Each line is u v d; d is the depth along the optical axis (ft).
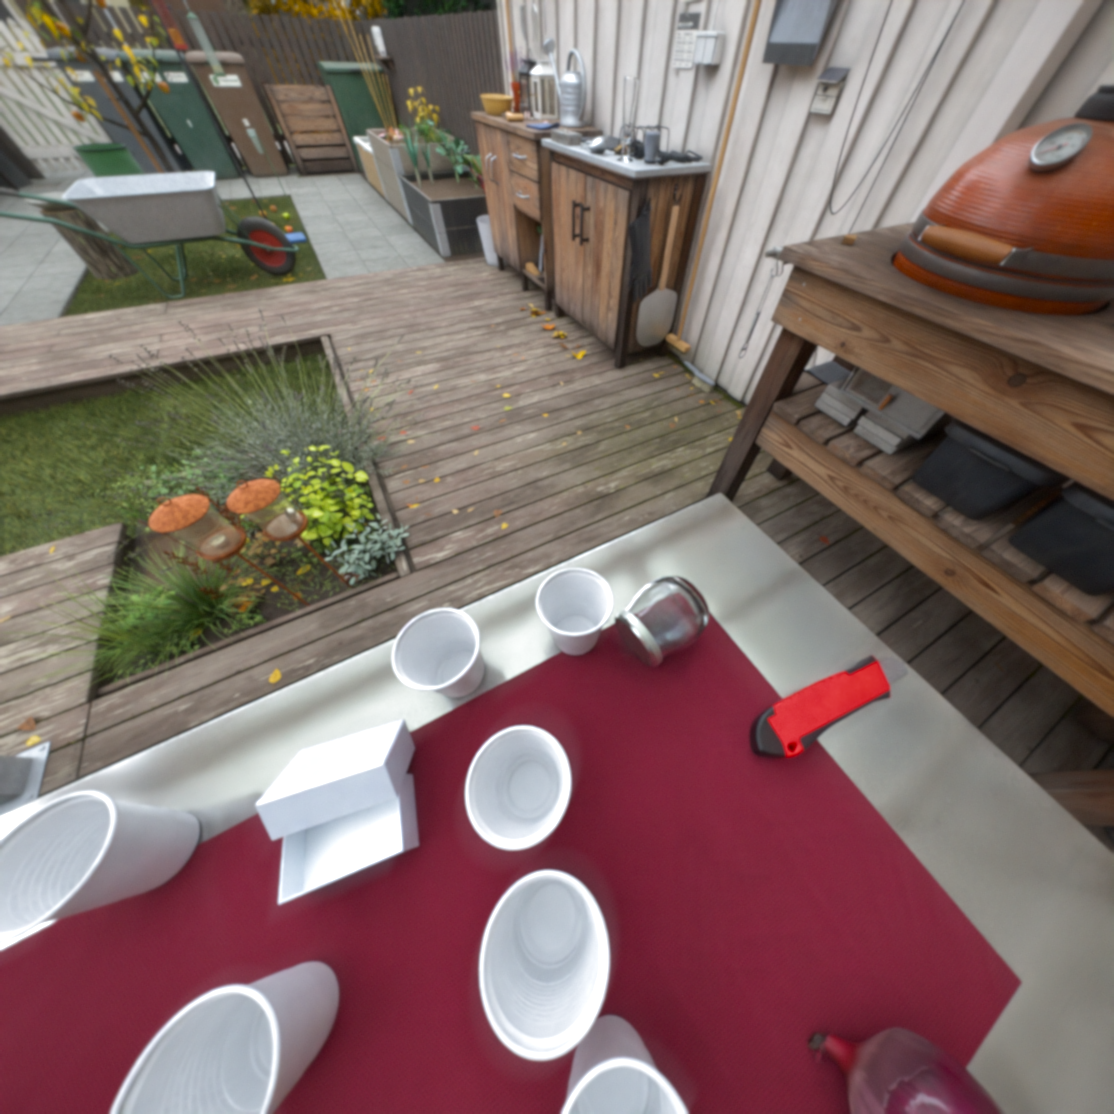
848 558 4.838
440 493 5.329
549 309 9.084
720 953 0.783
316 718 1.034
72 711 3.501
